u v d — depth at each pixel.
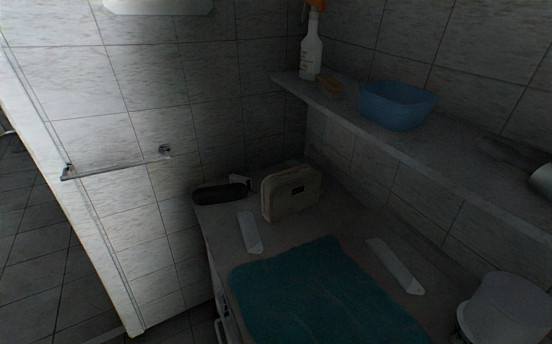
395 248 0.905
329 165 1.215
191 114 1.068
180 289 1.539
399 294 0.780
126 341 1.532
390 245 0.914
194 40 0.950
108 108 0.945
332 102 0.801
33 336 1.573
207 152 1.180
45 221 2.240
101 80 0.899
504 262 0.697
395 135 0.633
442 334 0.704
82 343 1.533
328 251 0.879
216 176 1.263
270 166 1.285
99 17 0.826
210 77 1.030
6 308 1.700
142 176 1.112
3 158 2.949
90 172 0.948
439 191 0.791
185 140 1.111
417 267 0.851
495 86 0.621
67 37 0.820
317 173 0.983
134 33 0.875
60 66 0.845
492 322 0.554
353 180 1.099
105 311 1.661
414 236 0.890
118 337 1.549
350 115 0.726
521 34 0.568
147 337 1.543
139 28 0.874
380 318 0.722
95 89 0.905
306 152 1.407
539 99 0.566
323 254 0.873
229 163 1.258
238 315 0.726
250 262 0.846
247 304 0.740
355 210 1.045
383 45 0.841
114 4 0.825
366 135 0.652
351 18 0.931
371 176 1.016
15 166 2.838
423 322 0.724
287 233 0.947
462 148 0.585
